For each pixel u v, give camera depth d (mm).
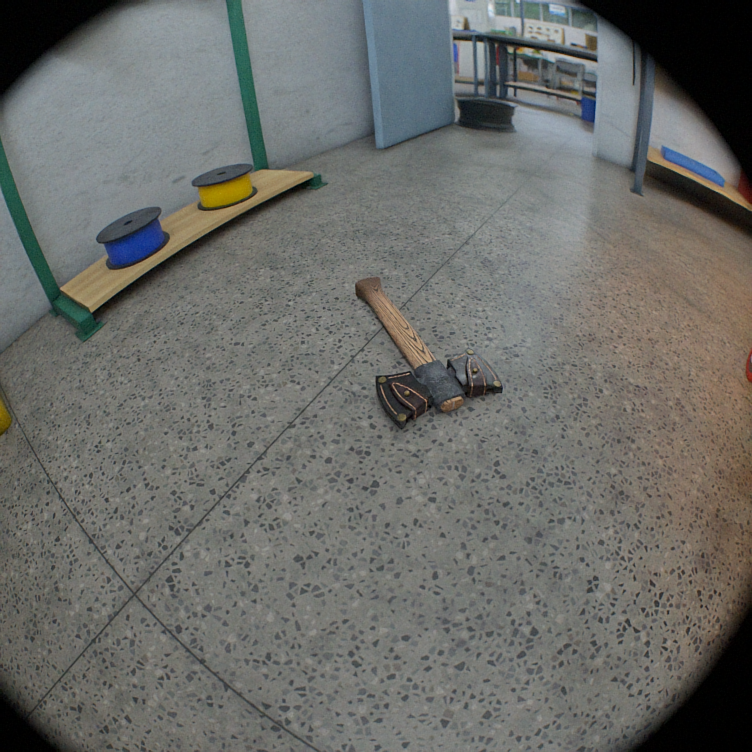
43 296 932
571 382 605
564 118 2798
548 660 338
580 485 482
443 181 1270
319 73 1390
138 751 282
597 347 655
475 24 4614
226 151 1260
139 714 319
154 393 675
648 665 295
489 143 1724
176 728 312
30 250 790
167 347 760
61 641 373
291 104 1375
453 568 435
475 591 412
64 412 668
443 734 301
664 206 1216
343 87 1547
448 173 1337
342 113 1635
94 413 657
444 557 446
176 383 686
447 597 412
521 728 289
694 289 781
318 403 625
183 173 1164
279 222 1108
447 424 576
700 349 629
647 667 293
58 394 706
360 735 311
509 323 715
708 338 650
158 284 946
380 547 463
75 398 691
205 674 363
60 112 693
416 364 628
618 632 337
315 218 1100
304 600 425
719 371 582
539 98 4240
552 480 494
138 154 988
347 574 444
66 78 639
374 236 986
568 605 378
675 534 400
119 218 967
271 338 741
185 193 1212
